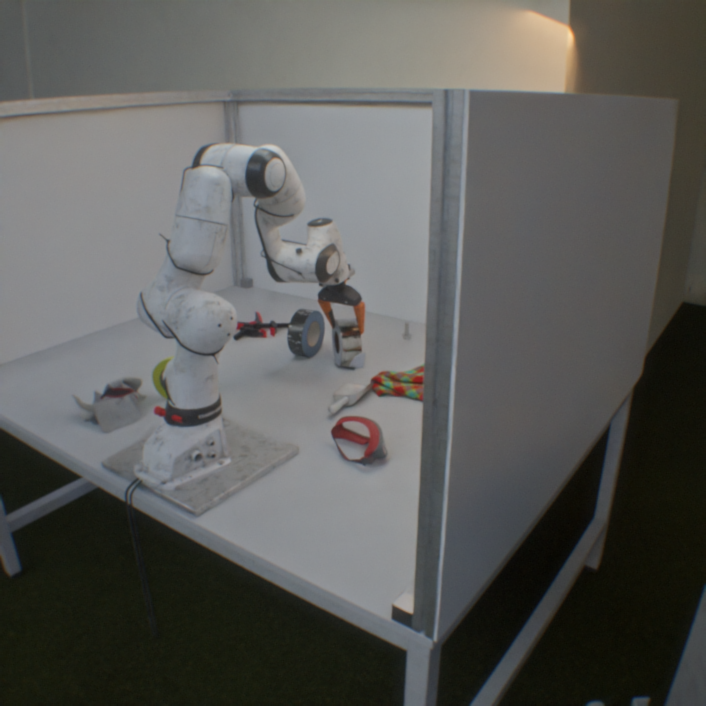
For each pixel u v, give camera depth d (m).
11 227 1.961
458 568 1.012
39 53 3.257
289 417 1.720
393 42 2.157
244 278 2.803
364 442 1.589
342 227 2.457
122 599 2.094
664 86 3.083
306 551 1.221
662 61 2.958
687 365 3.911
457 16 2.007
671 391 3.572
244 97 2.484
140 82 2.888
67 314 2.197
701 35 3.800
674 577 2.178
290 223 2.595
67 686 1.745
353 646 1.932
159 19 2.710
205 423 1.429
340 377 1.953
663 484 2.720
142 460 1.464
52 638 1.913
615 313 1.507
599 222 1.244
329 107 2.328
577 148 1.054
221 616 2.040
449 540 0.953
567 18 1.826
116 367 2.016
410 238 2.305
